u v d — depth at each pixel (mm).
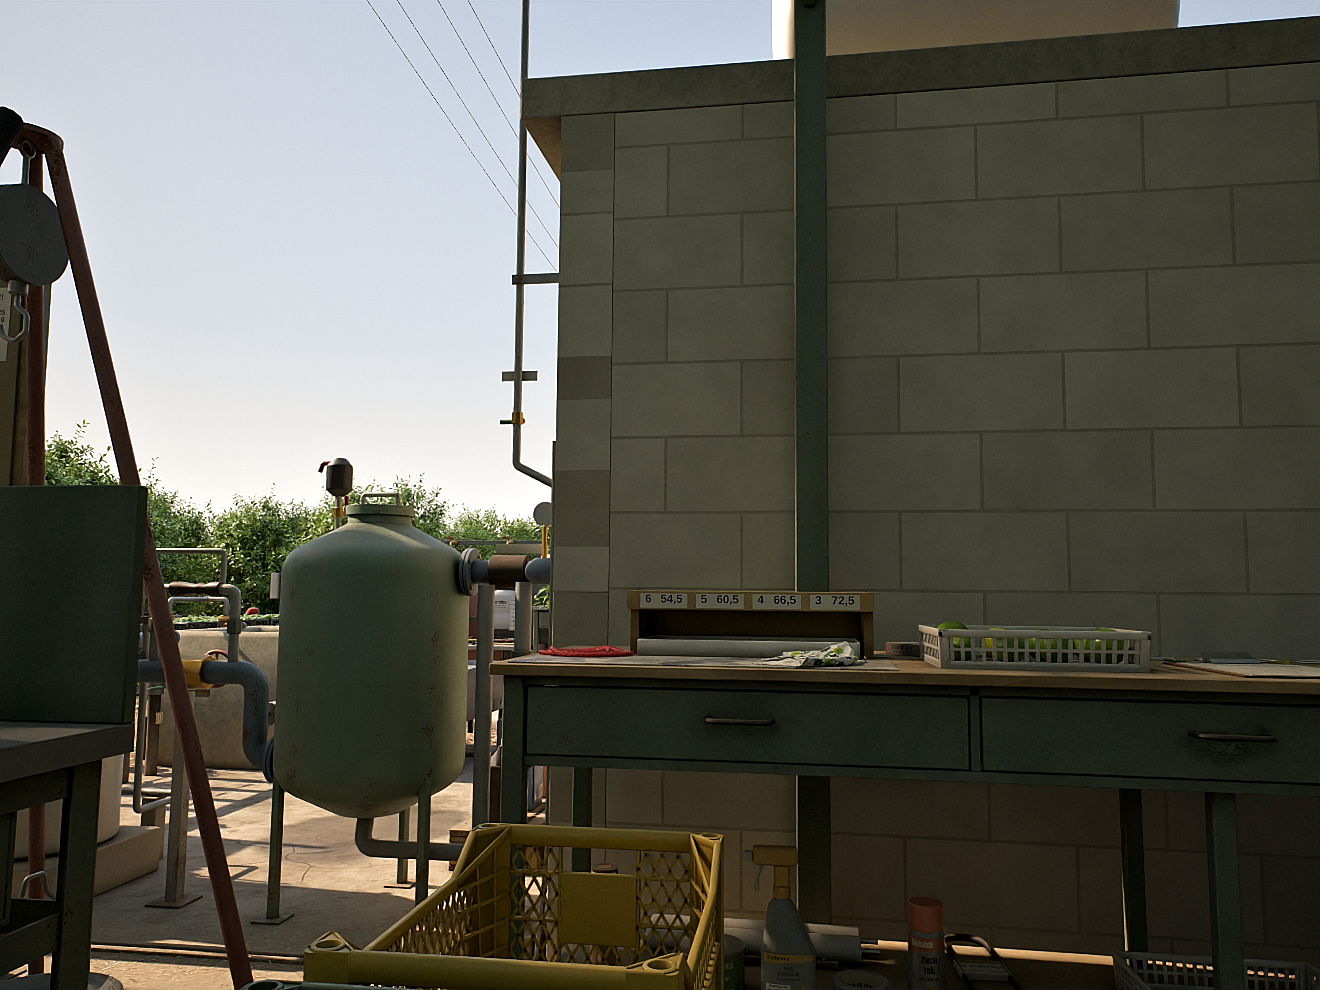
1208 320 2432
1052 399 2472
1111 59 2524
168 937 2841
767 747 1737
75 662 1043
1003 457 2478
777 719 1738
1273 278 2417
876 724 1712
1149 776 1638
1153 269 2462
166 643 1795
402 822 3360
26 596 1058
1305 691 1590
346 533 3035
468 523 33788
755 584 2546
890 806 2446
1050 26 3128
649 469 2617
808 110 2492
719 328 2621
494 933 1412
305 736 2881
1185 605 2382
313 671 2890
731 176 2653
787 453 2564
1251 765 1615
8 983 1921
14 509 1070
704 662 1829
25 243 1911
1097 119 2516
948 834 2419
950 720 1693
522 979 914
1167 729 1639
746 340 2607
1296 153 2435
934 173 2569
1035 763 1666
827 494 2402
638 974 899
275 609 27278
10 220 1877
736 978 1888
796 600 2039
